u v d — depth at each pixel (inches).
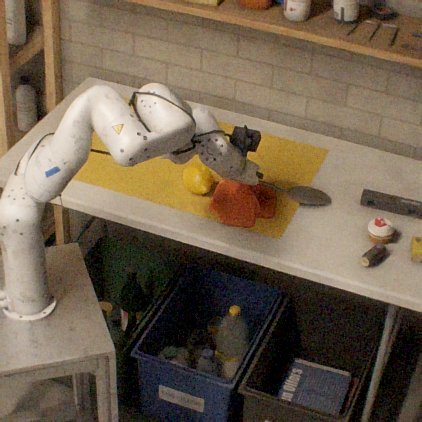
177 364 103.37
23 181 78.63
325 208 97.02
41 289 82.10
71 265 89.27
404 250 92.13
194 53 110.94
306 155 104.60
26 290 81.22
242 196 96.91
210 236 92.53
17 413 103.48
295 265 89.99
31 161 75.60
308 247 91.86
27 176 75.15
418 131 105.10
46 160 73.66
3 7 102.42
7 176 98.97
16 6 109.29
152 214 94.89
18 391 113.21
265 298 115.56
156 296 122.51
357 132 108.35
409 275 89.14
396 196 97.00
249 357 105.42
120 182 98.94
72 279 87.69
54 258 89.95
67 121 72.37
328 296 123.86
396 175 102.42
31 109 121.32
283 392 110.77
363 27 93.95
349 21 93.74
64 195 96.93
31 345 80.58
